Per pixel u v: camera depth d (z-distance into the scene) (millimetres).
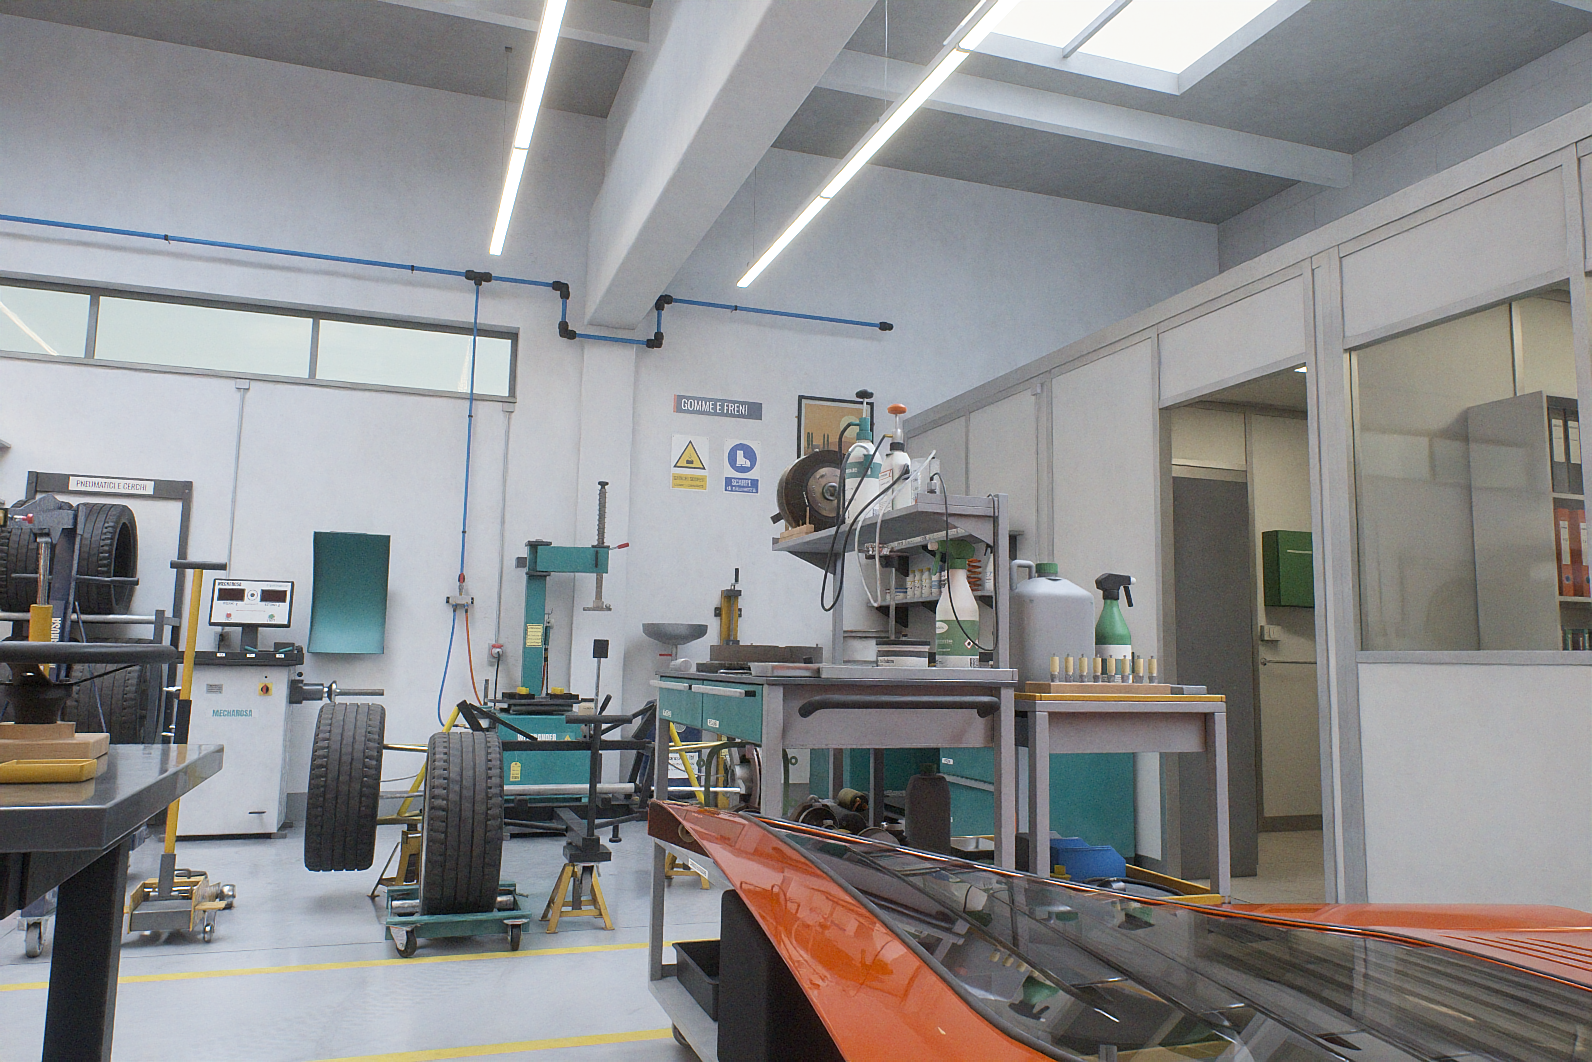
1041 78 6797
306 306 6721
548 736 5942
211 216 6545
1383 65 6581
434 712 6653
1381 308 4042
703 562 7293
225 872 4814
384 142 6915
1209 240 8946
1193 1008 1563
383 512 6680
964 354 8098
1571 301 3365
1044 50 6668
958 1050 514
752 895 744
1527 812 3415
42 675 1607
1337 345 4209
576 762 5975
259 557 6433
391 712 6575
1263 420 6879
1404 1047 2066
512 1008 3030
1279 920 1495
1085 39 6512
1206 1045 2302
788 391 7618
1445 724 3698
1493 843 3514
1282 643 6744
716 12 4300
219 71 6645
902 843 2481
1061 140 7595
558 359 7124
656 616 7153
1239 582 5293
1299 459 6939
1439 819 3699
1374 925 1762
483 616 6804
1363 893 3953
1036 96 6916
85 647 1572
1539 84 6451
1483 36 6263
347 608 6537
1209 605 5222
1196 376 4975
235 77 6671
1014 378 6446
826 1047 703
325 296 6704
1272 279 4555
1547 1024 2009
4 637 5985
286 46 6591
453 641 6732
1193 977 1644
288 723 5988
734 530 7385
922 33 6334
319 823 3990
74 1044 1741
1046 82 6842
